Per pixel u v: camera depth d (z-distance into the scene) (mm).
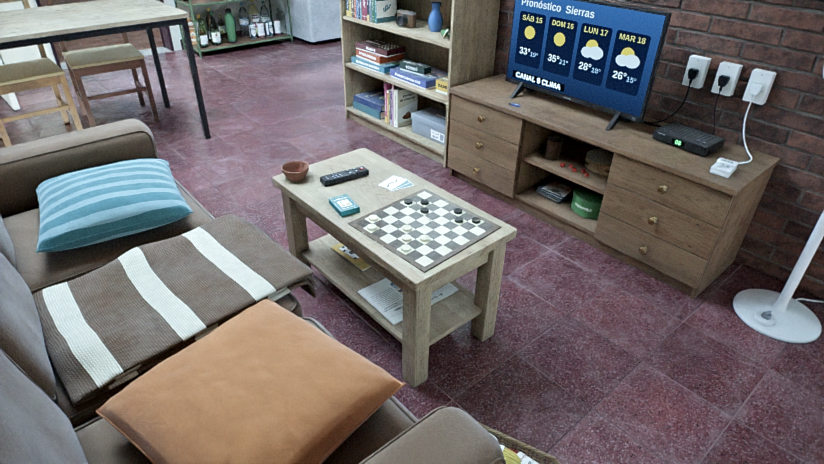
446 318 1715
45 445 726
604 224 2198
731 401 1607
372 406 986
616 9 2023
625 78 2094
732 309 1973
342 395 955
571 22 2189
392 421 1048
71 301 1279
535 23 2325
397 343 1809
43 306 1253
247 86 4207
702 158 1942
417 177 1891
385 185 1833
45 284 1409
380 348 1788
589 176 2291
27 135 3329
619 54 2078
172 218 1571
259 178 2844
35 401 819
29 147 1725
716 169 1821
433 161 3048
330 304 1978
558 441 1489
